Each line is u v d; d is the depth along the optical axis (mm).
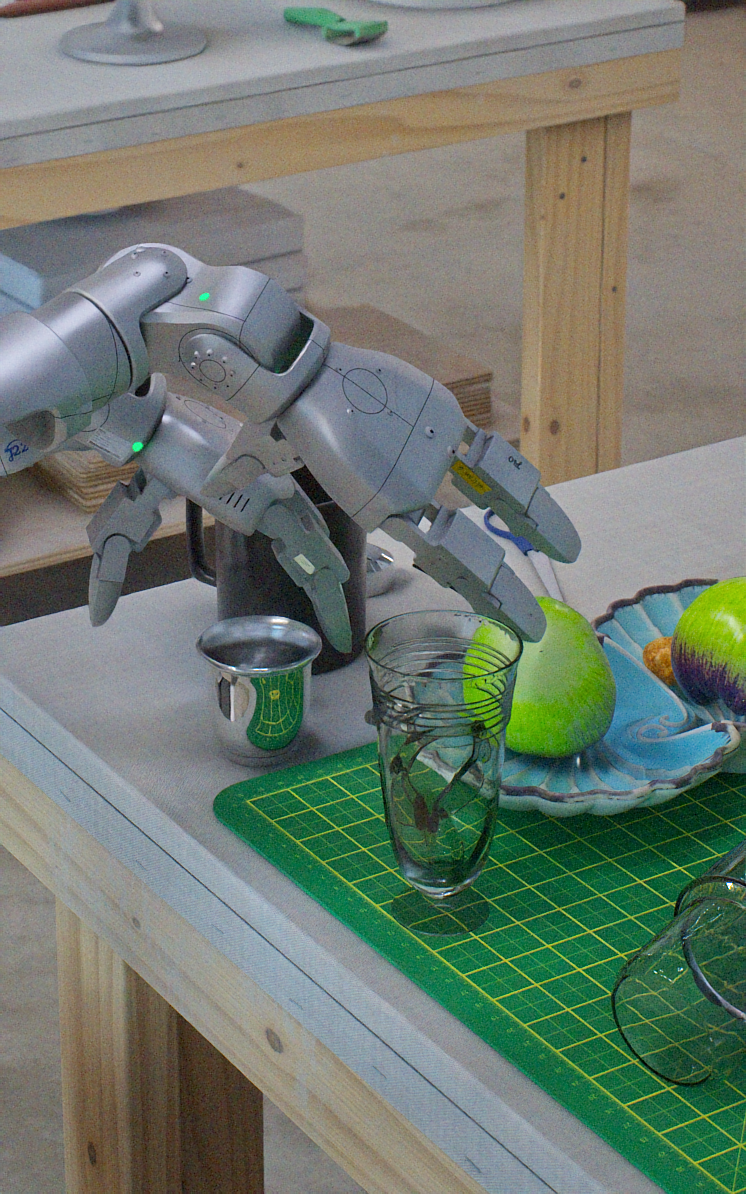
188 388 3751
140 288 1515
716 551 1956
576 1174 1342
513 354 4742
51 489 3639
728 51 6424
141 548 1675
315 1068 1544
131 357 1507
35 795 1791
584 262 3632
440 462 1529
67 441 1636
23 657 1826
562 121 3505
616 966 1490
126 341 1503
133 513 1664
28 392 1465
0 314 4022
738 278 5064
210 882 1606
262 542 1770
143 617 1876
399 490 1509
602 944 1510
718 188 5529
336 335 3921
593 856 1590
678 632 1660
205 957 1632
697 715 1712
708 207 5425
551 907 1543
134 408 1629
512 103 3461
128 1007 1834
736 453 2109
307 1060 1550
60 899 1788
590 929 1523
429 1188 1463
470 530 1529
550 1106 1387
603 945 1509
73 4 3560
